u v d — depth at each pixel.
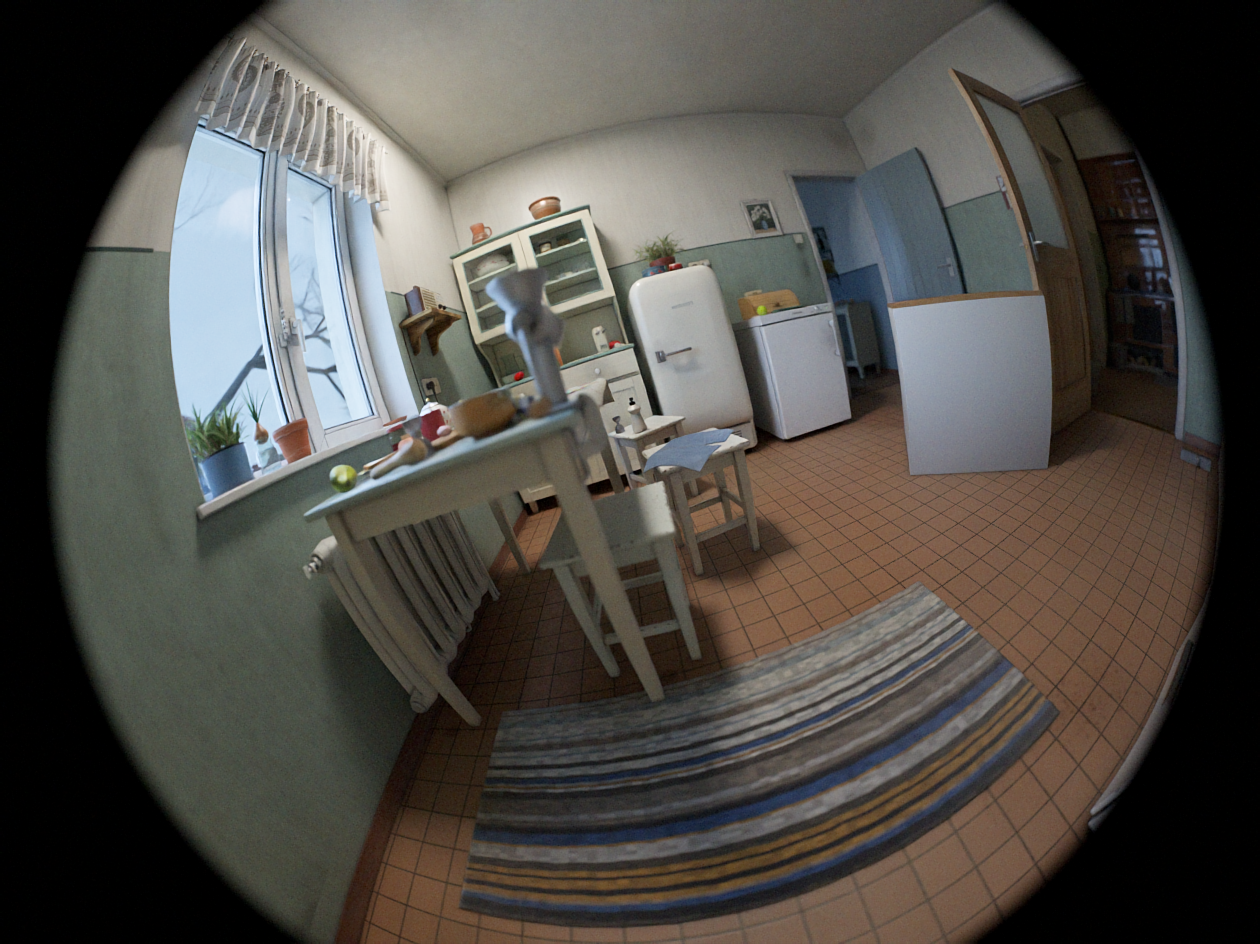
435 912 0.223
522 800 0.553
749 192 2.312
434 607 1.057
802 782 0.462
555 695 0.894
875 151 1.965
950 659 0.543
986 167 1.039
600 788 0.573
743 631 0.951
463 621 1.142
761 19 0.891
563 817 0.505
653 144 2.165
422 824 0.461
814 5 0.668
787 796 0.445
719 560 1.337
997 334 0.895
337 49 0.405
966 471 1.180
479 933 0.198
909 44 0.730
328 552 0.645
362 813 0.396
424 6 0.435
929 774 0.336
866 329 3.239
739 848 0.369
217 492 0.428
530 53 1.045
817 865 0.279
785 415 2.197
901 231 2.120
